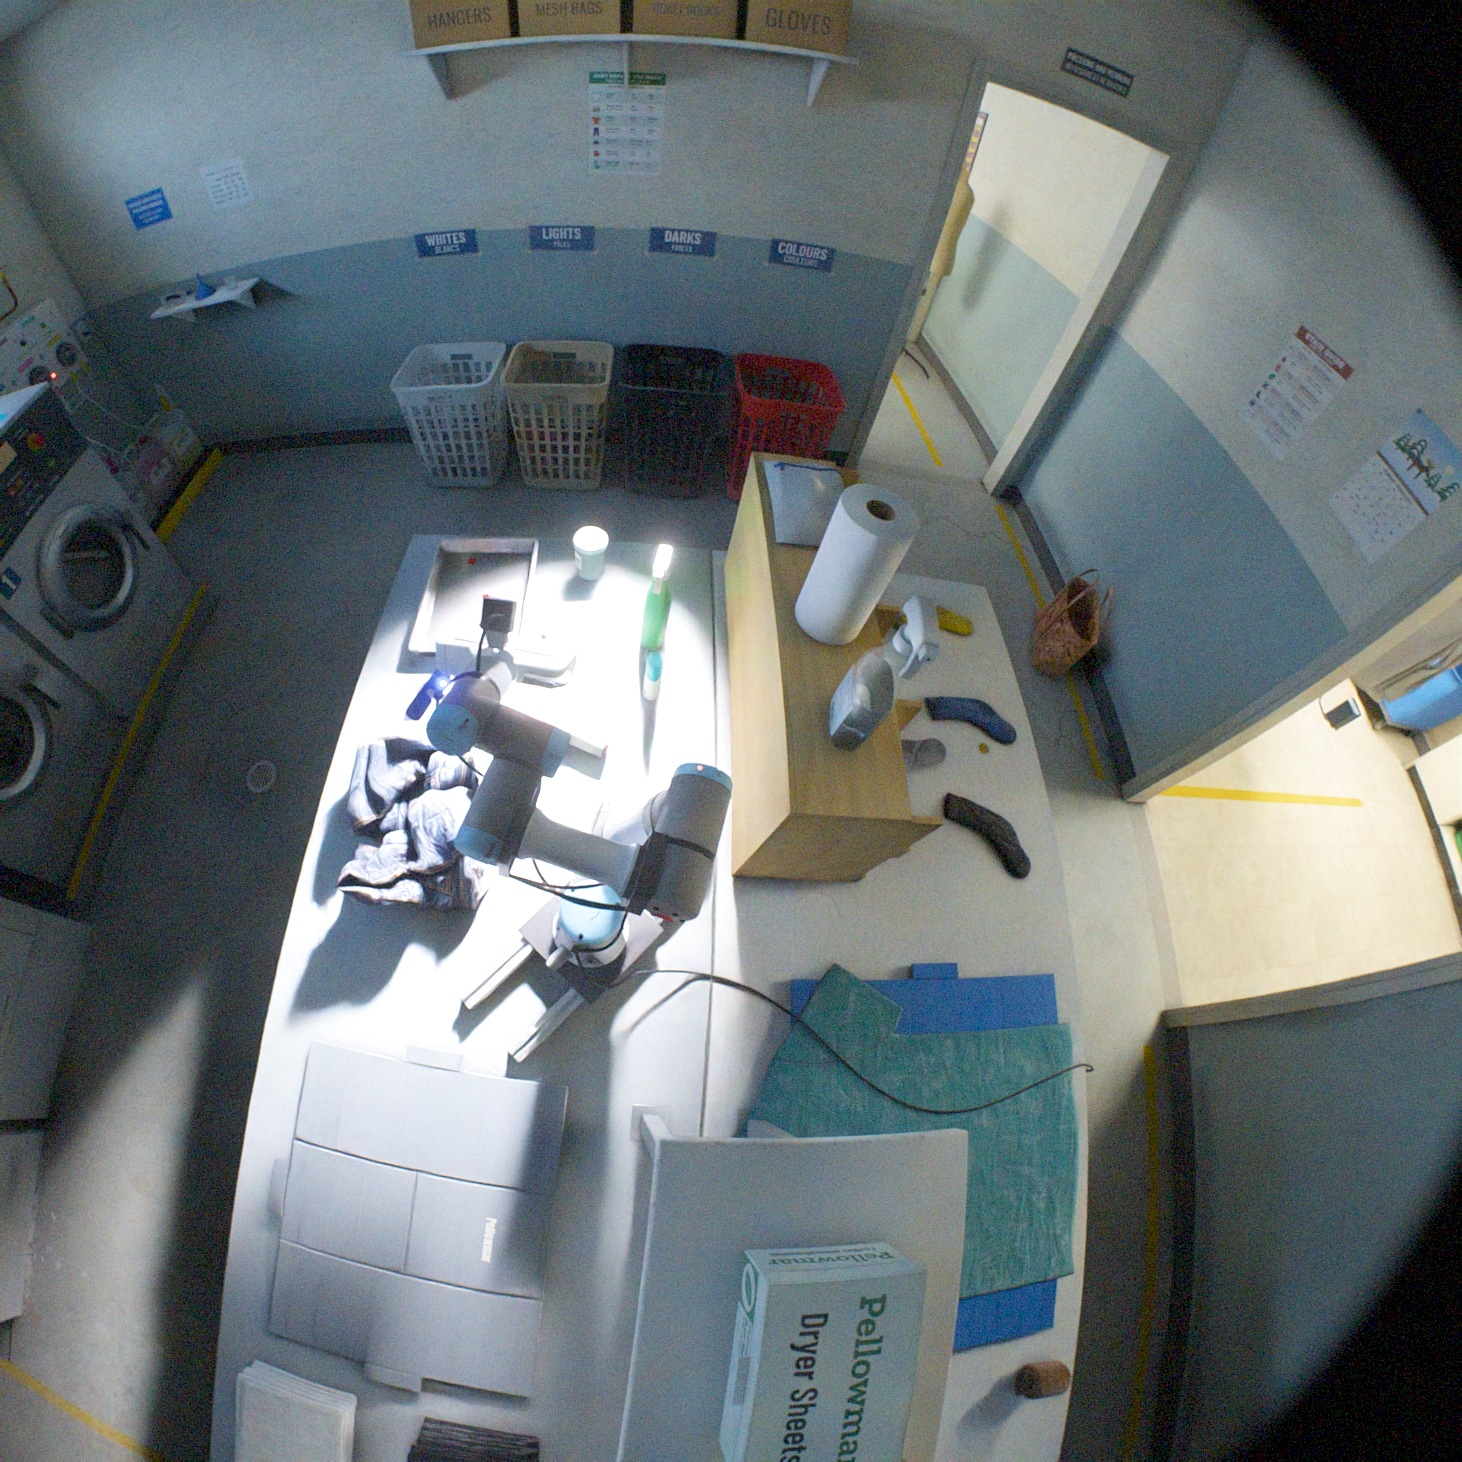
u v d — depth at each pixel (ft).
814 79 4.269
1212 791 6.299
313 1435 1.672
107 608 6.195
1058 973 2.898
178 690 7.745
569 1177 2.587
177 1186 4.589
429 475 9.615
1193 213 3.794
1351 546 2.890
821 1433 0.723
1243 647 4.427
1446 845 4.740
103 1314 3.688
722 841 3.472
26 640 5.301
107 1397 3.140
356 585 8.541
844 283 6.747
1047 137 5.960
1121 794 6.416
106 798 6.464
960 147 4.588
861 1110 2.614
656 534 8.829
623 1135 2.690
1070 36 2.891
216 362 8.703
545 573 4.559
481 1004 3.055
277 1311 2.121
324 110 5.077
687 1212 1.192
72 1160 4.575
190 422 9.920
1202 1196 3.449
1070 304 6.759
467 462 9.015
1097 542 7.046
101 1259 4.031
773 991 3.027
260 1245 2.340
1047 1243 2.061
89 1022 5.425
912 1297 0.869
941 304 11.122
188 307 7.057
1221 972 5.026
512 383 7.571
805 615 2.726
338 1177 2.534
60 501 5.264
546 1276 2.319
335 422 10.014
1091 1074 4.762
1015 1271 2.022
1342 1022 2.578
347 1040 2.951
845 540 2.232
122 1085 5.093
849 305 7.032
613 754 3.779
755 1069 2.824
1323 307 2.546
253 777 7.019
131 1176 4.581
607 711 3.934
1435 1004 1.692
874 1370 0.789
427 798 3.367
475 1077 2.821
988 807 3.479
